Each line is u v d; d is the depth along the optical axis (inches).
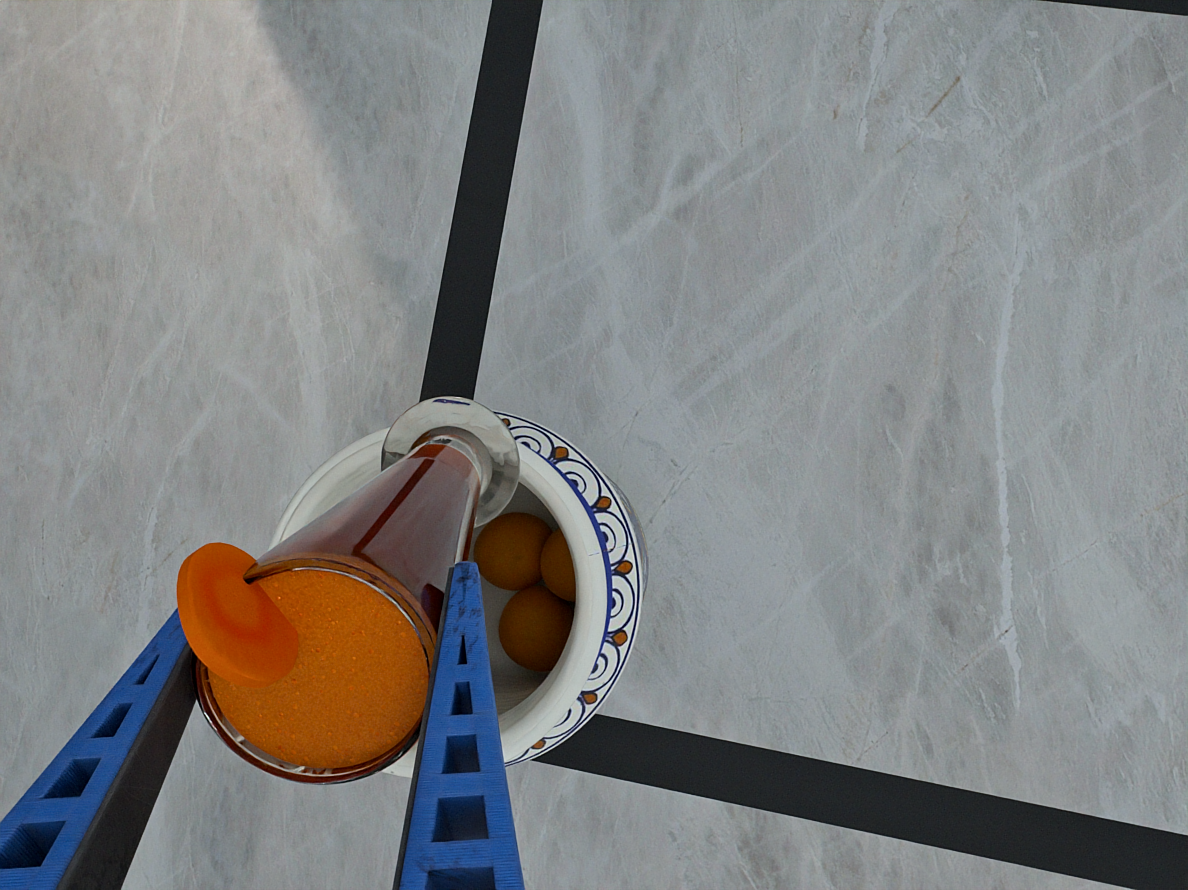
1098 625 19.89
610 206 22.19
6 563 22.63
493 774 4.29
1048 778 19.61
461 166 22.71
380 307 22.46
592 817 20.47
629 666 20.79
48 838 4.29
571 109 22.60
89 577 22.36
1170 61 21.25
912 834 19.74
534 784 20.68
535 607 18.84
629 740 20.58
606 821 20.42
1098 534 20.12
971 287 21.07
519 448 11.70
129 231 23.40
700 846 20.16
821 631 20.46
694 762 20.38
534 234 22.29
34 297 23.45
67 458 22.81
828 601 20.53
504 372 21.94
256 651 4.70
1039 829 19.50
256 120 23.43
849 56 22.05
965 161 21.44
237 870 21.12
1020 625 20.05
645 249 21.97
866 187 21.61
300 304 22.69
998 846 19.54
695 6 22.60
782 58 22.21
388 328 22.38
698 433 21.29
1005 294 20.97
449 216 22.58
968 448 20.63
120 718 4.87
